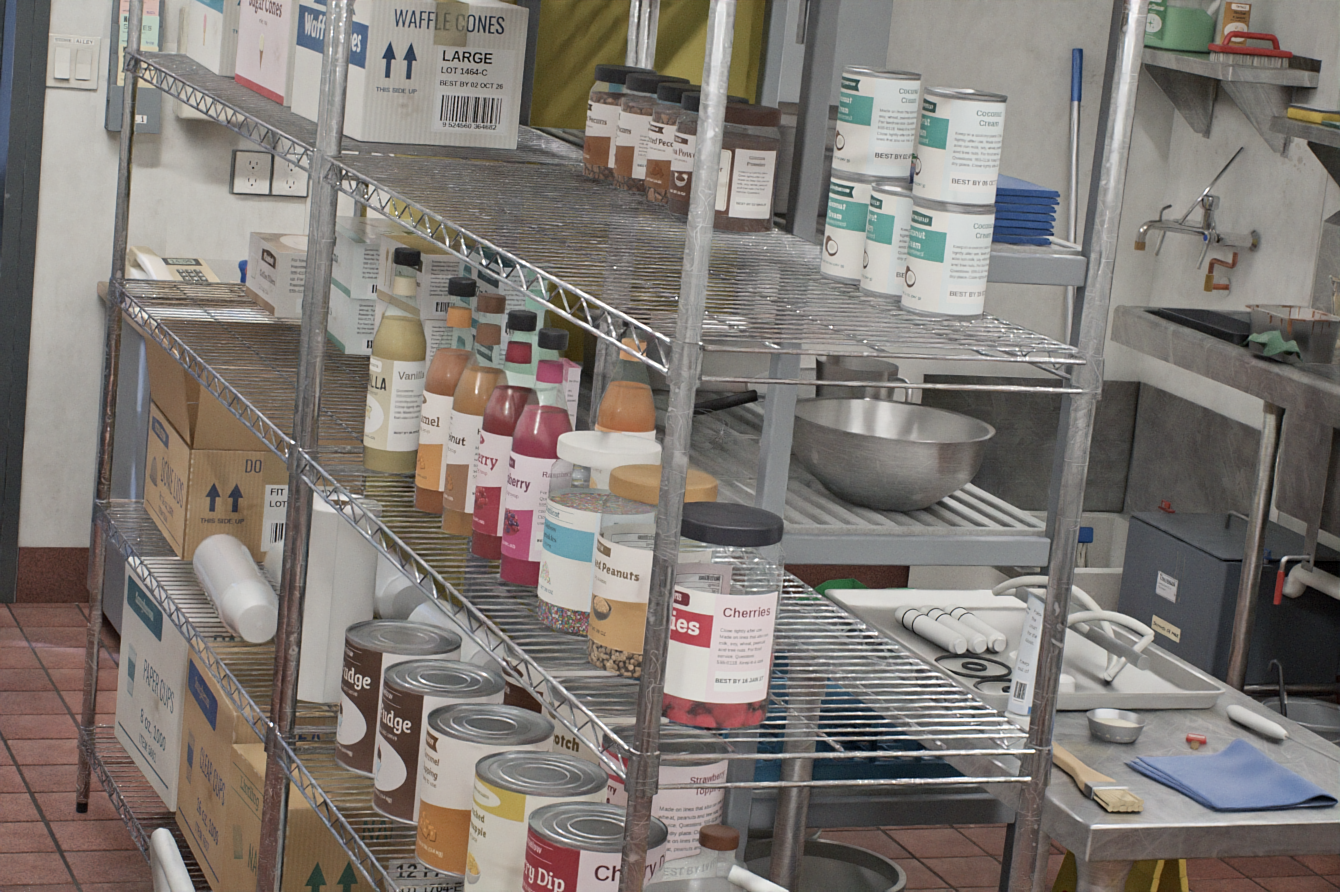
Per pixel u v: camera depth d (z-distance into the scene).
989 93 3.192
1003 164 7.514
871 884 4.354
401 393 3.999
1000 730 3.189
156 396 5.311
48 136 6.667
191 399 5.396
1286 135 7.170
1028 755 3.080
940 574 7.421
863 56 7.172
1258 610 6.575
